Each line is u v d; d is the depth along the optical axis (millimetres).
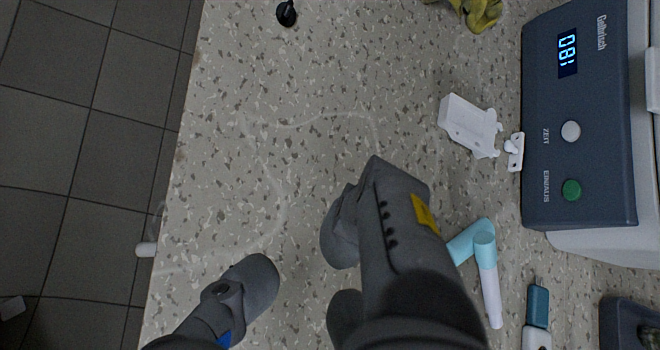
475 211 383
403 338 57
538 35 409
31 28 1040
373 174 123
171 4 1181
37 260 966
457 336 59
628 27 349
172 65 1154
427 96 385
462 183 383
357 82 358
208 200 295
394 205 101
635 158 323
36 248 969
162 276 276
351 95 354
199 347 62
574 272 418
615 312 402
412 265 79
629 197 316
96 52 1085
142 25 1141
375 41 373
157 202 1082
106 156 1054
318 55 348
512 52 436
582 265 424
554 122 376
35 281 959
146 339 266
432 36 399
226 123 309
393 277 78
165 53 1153
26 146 994
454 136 368
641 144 321
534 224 374
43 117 1016
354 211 131
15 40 1025
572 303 410
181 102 1147
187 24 1189
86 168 1032
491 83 417
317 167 331
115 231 1034
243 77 320
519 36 444
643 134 321
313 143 333
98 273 1005
